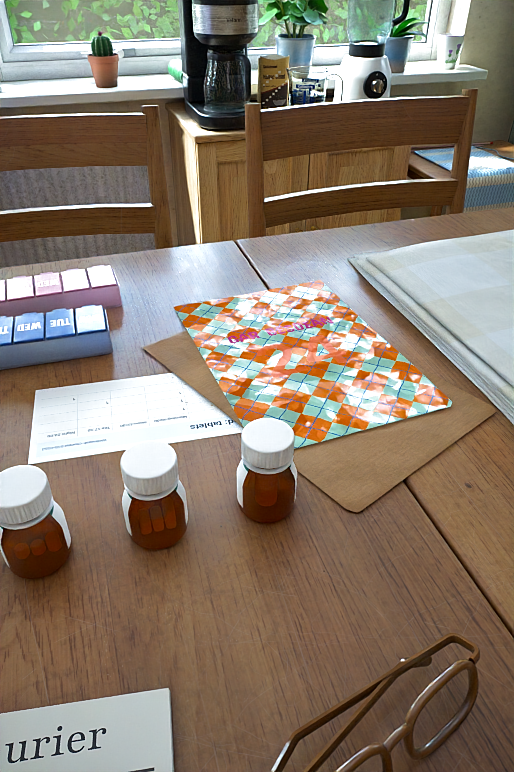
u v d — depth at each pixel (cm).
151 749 28.9
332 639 34.3
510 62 213.2
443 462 46.2
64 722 29.9
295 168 168.8
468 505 42.6
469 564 38.6
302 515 41.8
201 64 162.0
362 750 26.0
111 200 192.6
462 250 72.0
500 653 33.6
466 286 65.0
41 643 34.1
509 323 59.1
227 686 32.1
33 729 29.6
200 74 163.4
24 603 36.2
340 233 83.3
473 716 30.9
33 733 29.4
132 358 57.9
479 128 225.1
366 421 49.7
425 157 192.4
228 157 161.4
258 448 37.6
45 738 29.3
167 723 29.8
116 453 47.0
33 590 36.9
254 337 60.5
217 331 61.4
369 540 40.1
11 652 33.7
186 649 33.8
